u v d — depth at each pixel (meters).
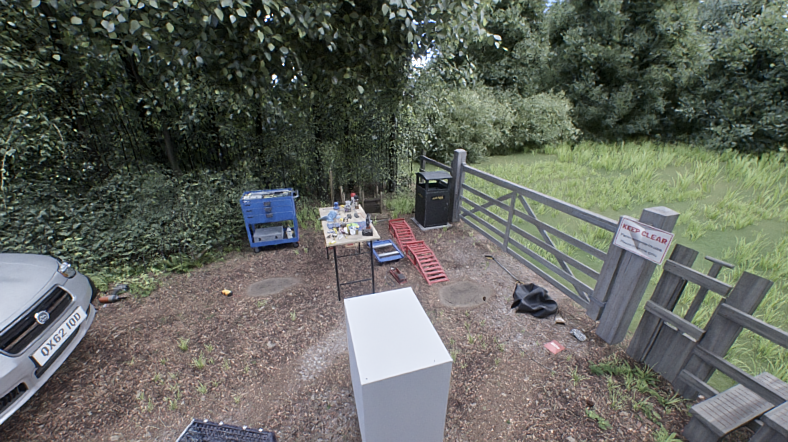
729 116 12.032
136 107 5.230
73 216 4.315
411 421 1.699
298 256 4.421
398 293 2.127
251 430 1.604
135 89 4.998
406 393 1.578
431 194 5.170
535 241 3.714
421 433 1.783
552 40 15.490
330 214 3.685
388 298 2.073
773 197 6.886
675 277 2.283
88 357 2.666
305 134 5.580
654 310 2.424
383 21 4.213
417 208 5.617
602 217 2.817
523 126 12.373
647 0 12.174
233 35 3.689
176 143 5.448
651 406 2.236
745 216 5.638
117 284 3.649
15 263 2.381
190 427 1.617
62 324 2.236
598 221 2.832
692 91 13.502
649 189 7.469
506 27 11.532
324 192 6.736
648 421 2.151
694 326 2.186
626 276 2.598
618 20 12.264
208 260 4.271
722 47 12.512
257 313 3.227
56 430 2.075
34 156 4.445
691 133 14.474
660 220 2.290
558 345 2.808
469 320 3.139
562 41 15.358
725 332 2.039
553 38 15.392
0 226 3.695
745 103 12.028
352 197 4.060
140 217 4.130
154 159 5.568
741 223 5.409
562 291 3.400
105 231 4.044
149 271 3.910
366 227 3.198
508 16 11.112
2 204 3.741
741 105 12.063
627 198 6.625
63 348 2.339
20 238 3.703
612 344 2.833
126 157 5.360
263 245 4.451
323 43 4.721
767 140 12.094
